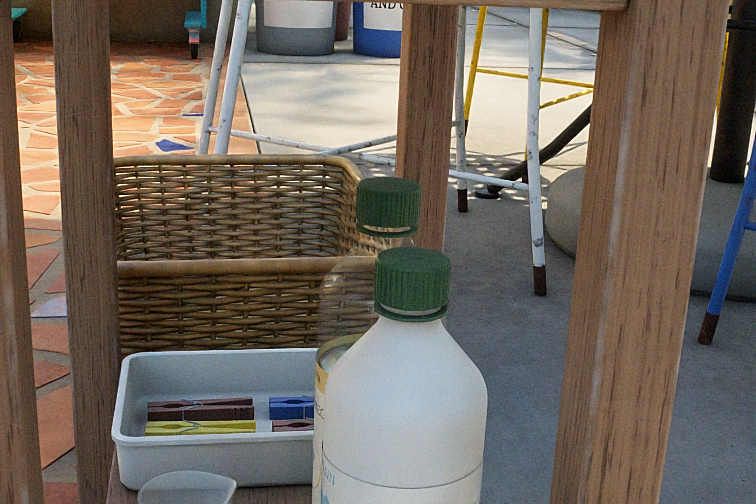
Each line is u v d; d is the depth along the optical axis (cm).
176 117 239.9
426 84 71.9
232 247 119.6
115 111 244.0
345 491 44.4
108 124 69.3
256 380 74.3
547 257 152.0
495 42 415.7
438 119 72.8
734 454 97.1
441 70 71.8
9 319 33.6
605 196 36.8
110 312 73.2
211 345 84.2
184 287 82.1
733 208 144.9
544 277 135.5
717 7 34.3
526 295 136.3
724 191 152.1
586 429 38.9
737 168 155.8
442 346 43.9
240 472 62.9
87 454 76.3
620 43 35.3
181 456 61.8
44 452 91.8
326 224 120.0
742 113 153.2
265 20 349.7
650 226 36.4
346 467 44.0
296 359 74.4
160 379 73.1
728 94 153.3
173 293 81.9
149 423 68.2
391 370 43.1
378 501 43.6
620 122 35.4
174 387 73.4
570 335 40.5
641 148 35.4
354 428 43.2
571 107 276.8
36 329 118.1
